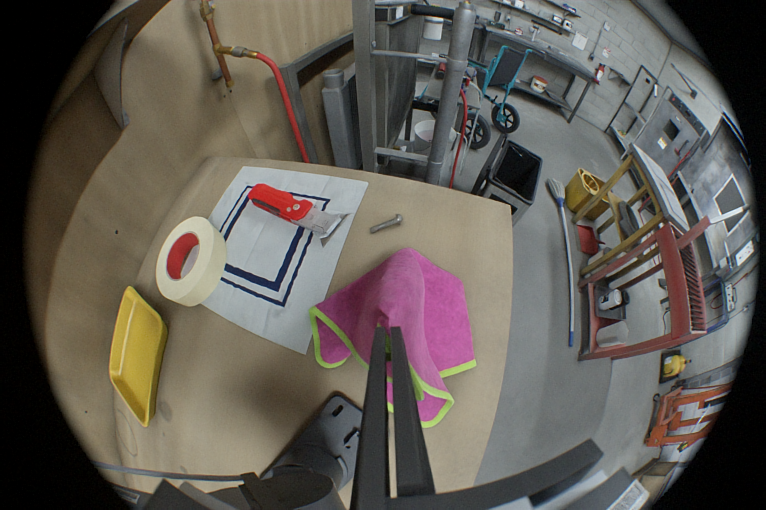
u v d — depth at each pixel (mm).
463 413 205
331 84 579
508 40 1674
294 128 451
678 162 882
